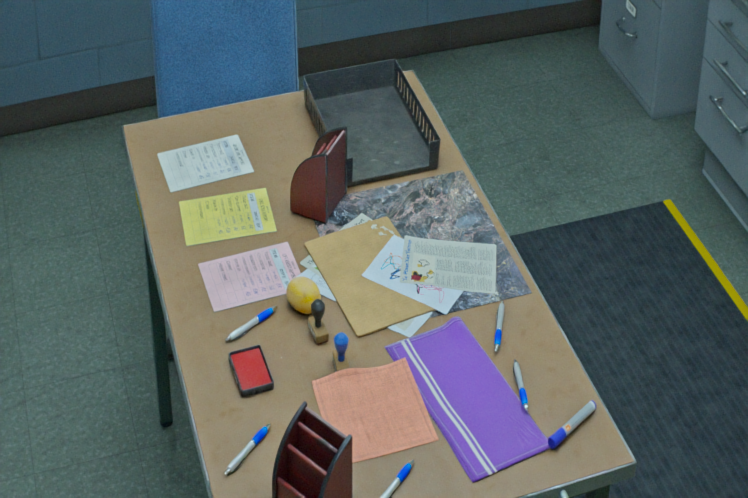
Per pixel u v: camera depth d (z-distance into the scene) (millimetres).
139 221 4265
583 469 2383
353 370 2548
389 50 5017
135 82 4716
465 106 4808
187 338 2631
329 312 2698
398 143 3151
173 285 2753
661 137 4687
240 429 2446
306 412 2280
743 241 4239
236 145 3140
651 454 3525
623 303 3995
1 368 3731
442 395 2519
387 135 3176
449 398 2514
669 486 3437
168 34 3497
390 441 2429
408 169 3056
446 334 2648
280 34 3632
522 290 2758
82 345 3814
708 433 3584
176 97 3577
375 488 2344
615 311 3967
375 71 3309
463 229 2910
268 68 3657
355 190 3014
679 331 3901
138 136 3168
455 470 2379
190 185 3017
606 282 4069
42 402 3633
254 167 3076
